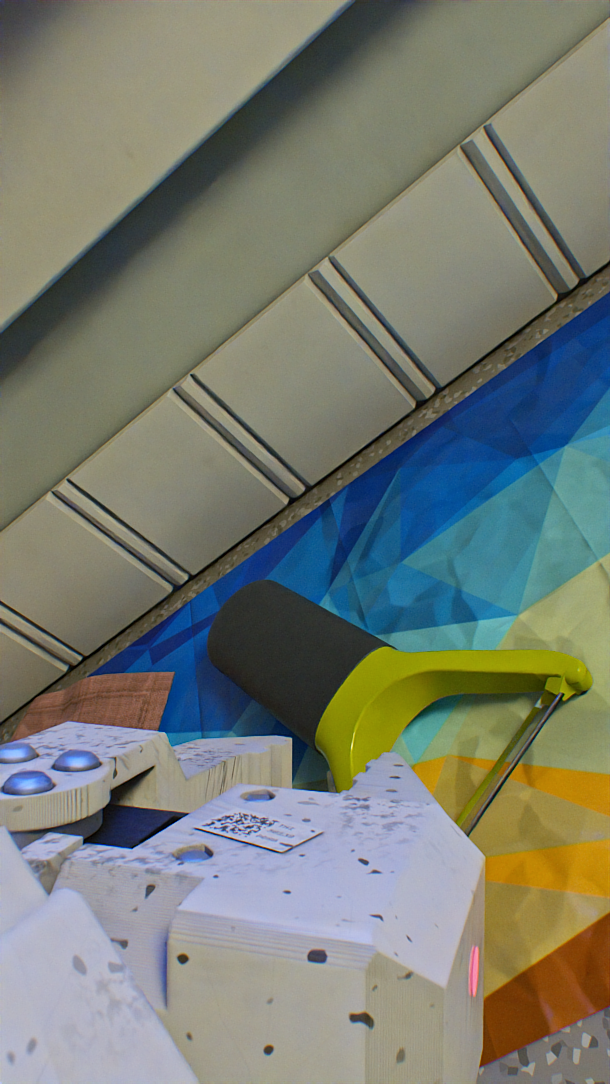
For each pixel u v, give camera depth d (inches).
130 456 13.86
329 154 11.81
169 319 12.83
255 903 3.43
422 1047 3.24
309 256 12.59
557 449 11.78
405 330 13.29
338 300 12.88
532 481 11.74
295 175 11.91
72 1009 2.41
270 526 15.02
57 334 12.71
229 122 11.39
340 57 11.14
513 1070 7.88
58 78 10.25
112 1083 2.37
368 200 12.25
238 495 14.60
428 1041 3.25
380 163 11.98
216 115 10.73
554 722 9.54
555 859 8.69
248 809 4.47
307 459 14.38
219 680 13.54
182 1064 2.60
